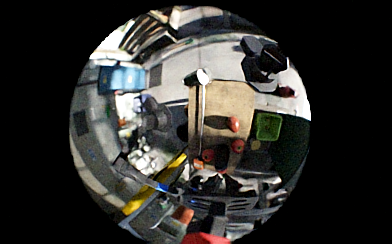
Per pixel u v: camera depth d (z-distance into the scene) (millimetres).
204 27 533
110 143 1127
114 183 1015
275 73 102
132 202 226
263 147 466
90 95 497
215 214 57
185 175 1798
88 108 521
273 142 392
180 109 1277
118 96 1181
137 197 275
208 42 678
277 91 477
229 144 360
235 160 364
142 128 341
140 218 800
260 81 187
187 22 544
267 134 382
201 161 442
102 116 894
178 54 956
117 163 141
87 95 424
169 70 1137
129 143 242
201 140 409
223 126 351
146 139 2008
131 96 1522
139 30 380
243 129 307
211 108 353
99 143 840
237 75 726
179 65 1028
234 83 266
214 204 80
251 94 244
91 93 507
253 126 473
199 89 350
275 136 308
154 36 640
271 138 324
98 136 822
